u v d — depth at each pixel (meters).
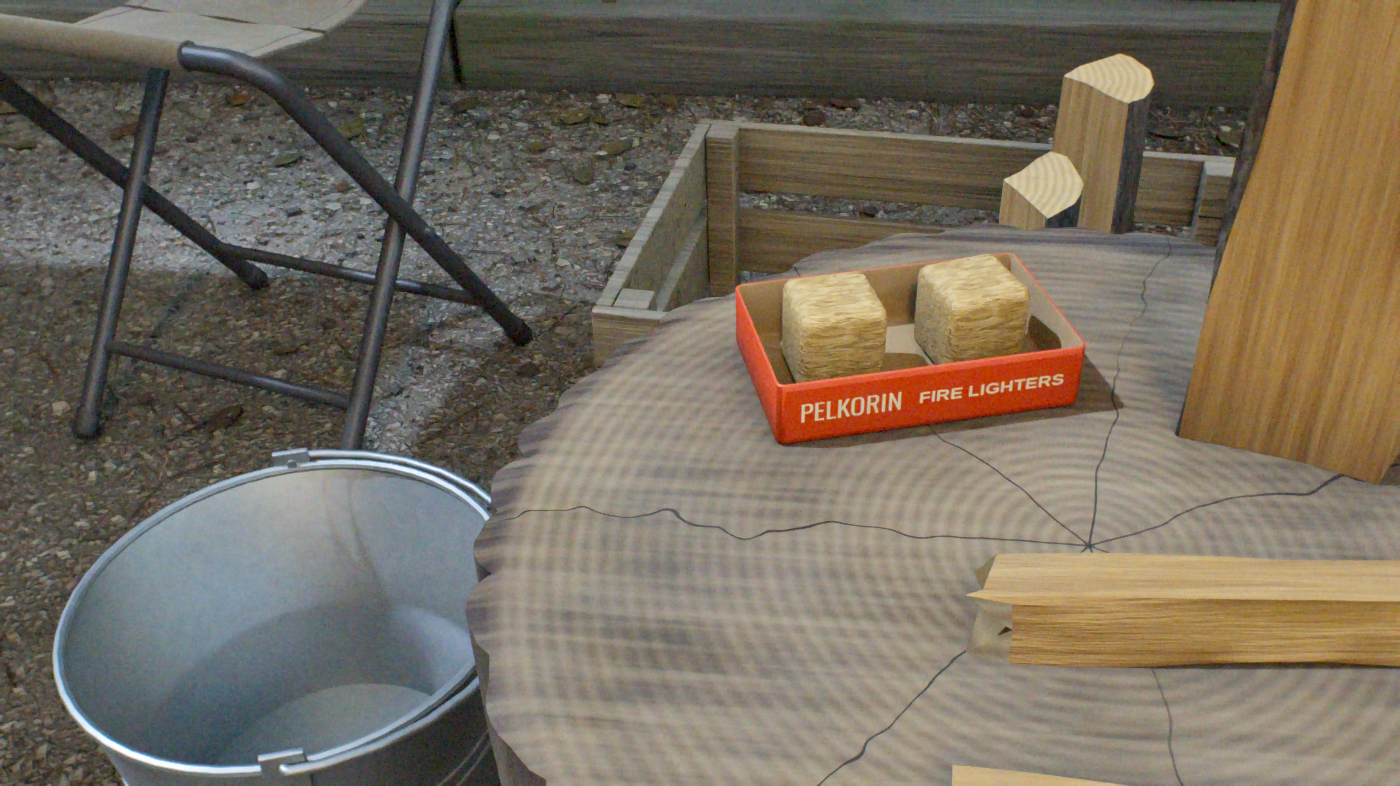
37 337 1.413
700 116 1.826
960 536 0.413
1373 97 0.369
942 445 0.450
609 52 1.868
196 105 1.903
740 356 0.496
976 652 0.372
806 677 0.368
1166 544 0.407
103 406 1.308
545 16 1.851
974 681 0.365
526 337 1.365
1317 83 0.374
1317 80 0.373
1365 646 0.362
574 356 1.358
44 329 1.426
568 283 1.475
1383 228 0.387
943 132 1.765
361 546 0.897
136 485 1.207
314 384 1.329
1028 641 0.367
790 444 0.452
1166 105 1.812
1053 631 0.365
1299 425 0.431
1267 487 0.428
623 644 0.379
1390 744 0.344
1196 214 1.125
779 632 0.382
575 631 0.384
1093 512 0.420
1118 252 0.551
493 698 0.368
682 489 0.434
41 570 1.118
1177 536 0.410
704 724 0.355
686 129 1.793
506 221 1.589
